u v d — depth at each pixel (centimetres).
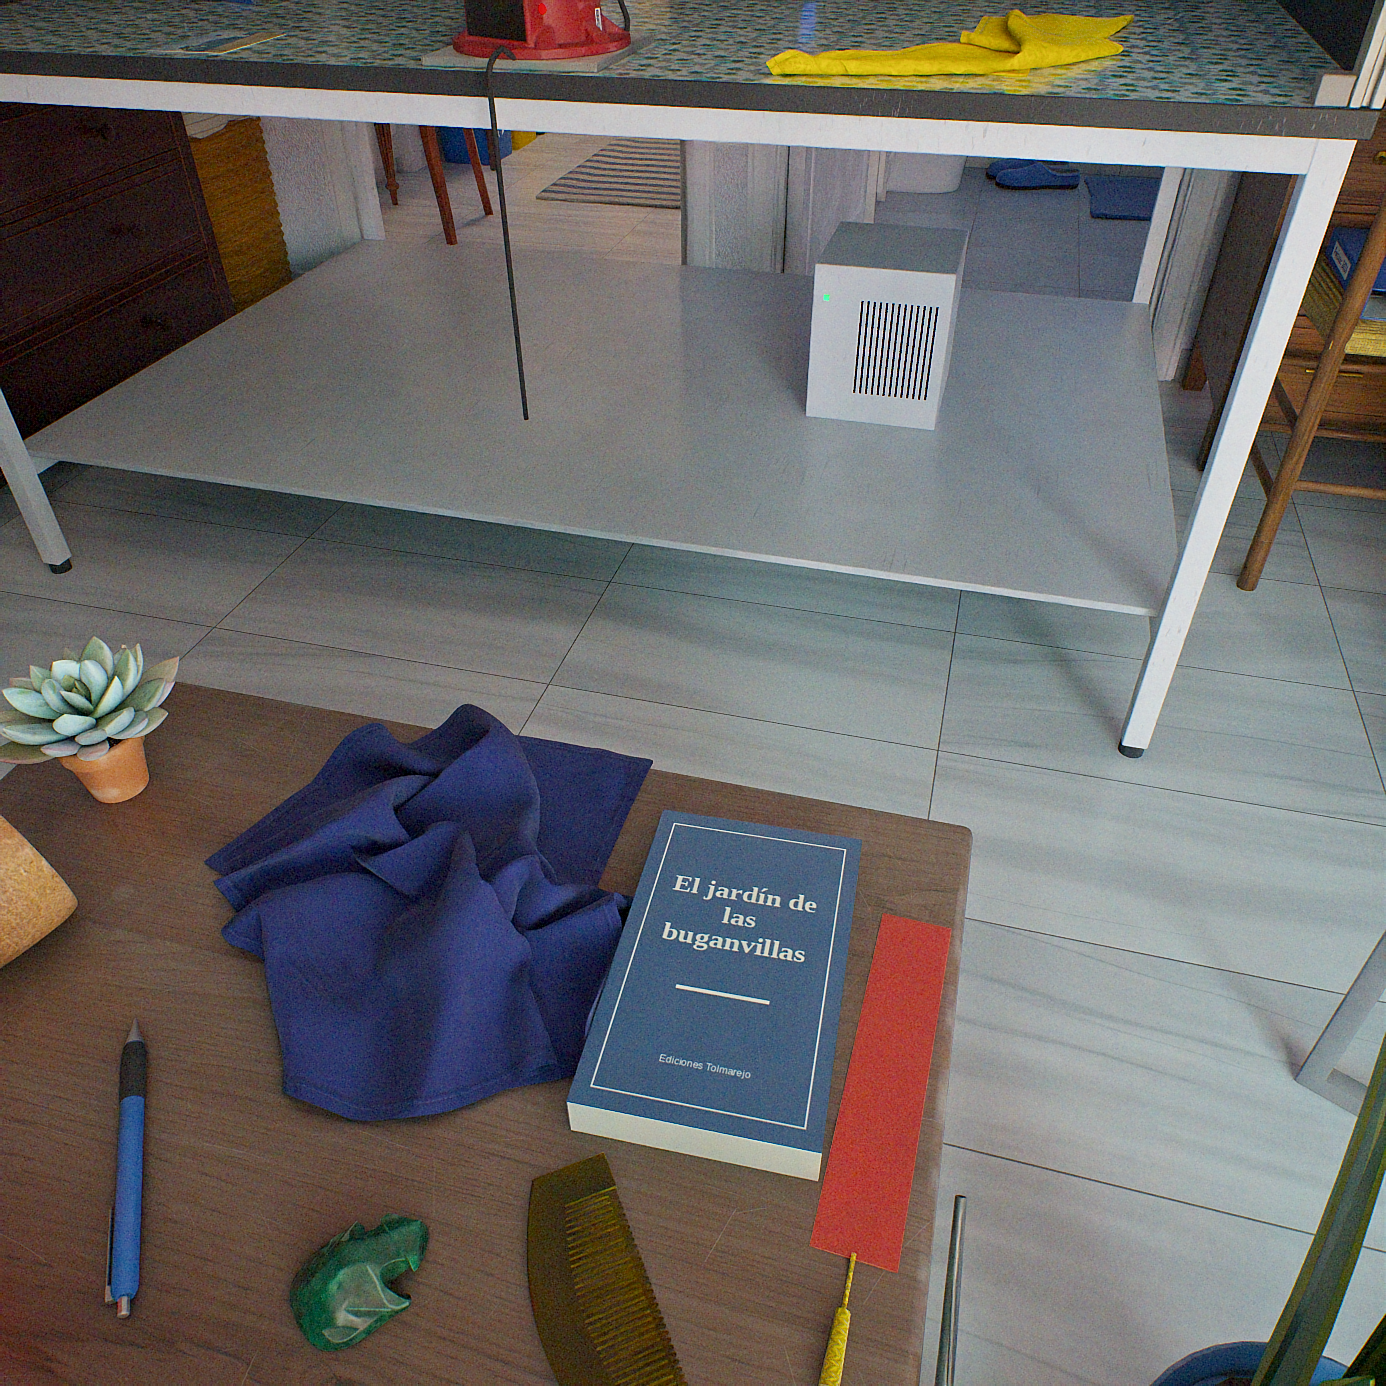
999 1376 93.9
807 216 273.3
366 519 209.9
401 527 207.4
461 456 180.2
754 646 176.6
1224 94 107.5
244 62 128.4
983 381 201.7
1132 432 184.6
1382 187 183.9
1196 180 230.8
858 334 179.4
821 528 160.9
